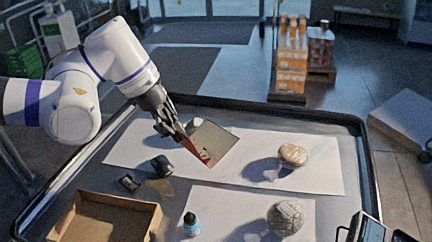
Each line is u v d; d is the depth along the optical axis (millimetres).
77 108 402
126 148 1042
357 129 1053
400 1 4058
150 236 693
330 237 677
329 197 788
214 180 884
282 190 829
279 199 803
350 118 1064
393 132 2147
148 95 600
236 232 722
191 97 1273
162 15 5419
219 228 737
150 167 950
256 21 5049
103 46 512
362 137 964
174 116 701
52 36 3607
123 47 528
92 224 757
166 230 741
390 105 2411
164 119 646
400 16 3963
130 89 573
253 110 1205
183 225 710
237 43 4189
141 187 870
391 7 4034
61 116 396
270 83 2810
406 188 1723
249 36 4435
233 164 937
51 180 873
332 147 964
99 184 897
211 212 784
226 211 783
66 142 423
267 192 830
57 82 430
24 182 2019
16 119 386
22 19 4095
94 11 5244
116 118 1189
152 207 766
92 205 817
